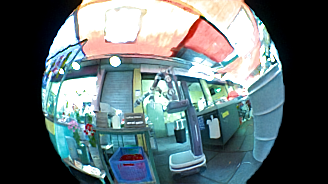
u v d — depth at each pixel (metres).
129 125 0.560
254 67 2.760
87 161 0.261
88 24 0.539
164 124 3.634
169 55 2.270
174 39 1.655
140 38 1.494
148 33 1.390
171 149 1.653
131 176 0.369
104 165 0.280
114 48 1.553
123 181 0.276
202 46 1.875
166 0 0.644
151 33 1.411
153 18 1.034
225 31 1.200
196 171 0.492
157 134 3.309
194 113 0.833
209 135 1.143
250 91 0.401
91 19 0.476
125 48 1.668
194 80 3.035
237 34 1.052
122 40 1.340
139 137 1.444
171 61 2.300
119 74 2.073
